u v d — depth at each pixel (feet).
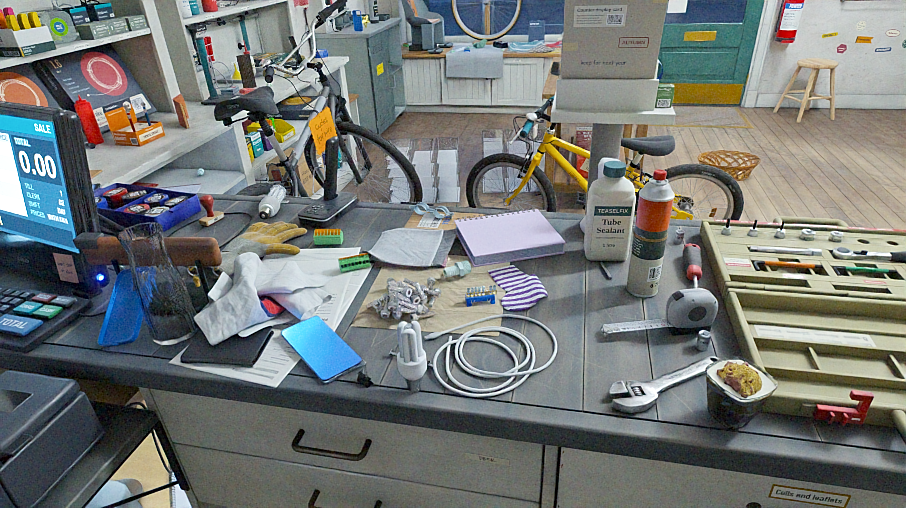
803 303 3.097
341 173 12.400
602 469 2.660
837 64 14.526
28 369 3.200
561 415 2.564
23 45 5.986
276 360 2.990
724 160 12.407
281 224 4.212
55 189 3.375
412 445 2.925
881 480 2.270
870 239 3.635
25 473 2.626
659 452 2.459
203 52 8.525
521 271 3.669
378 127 14.924
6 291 3.571
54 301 3.417
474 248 3.757
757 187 11.556
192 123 7.879
